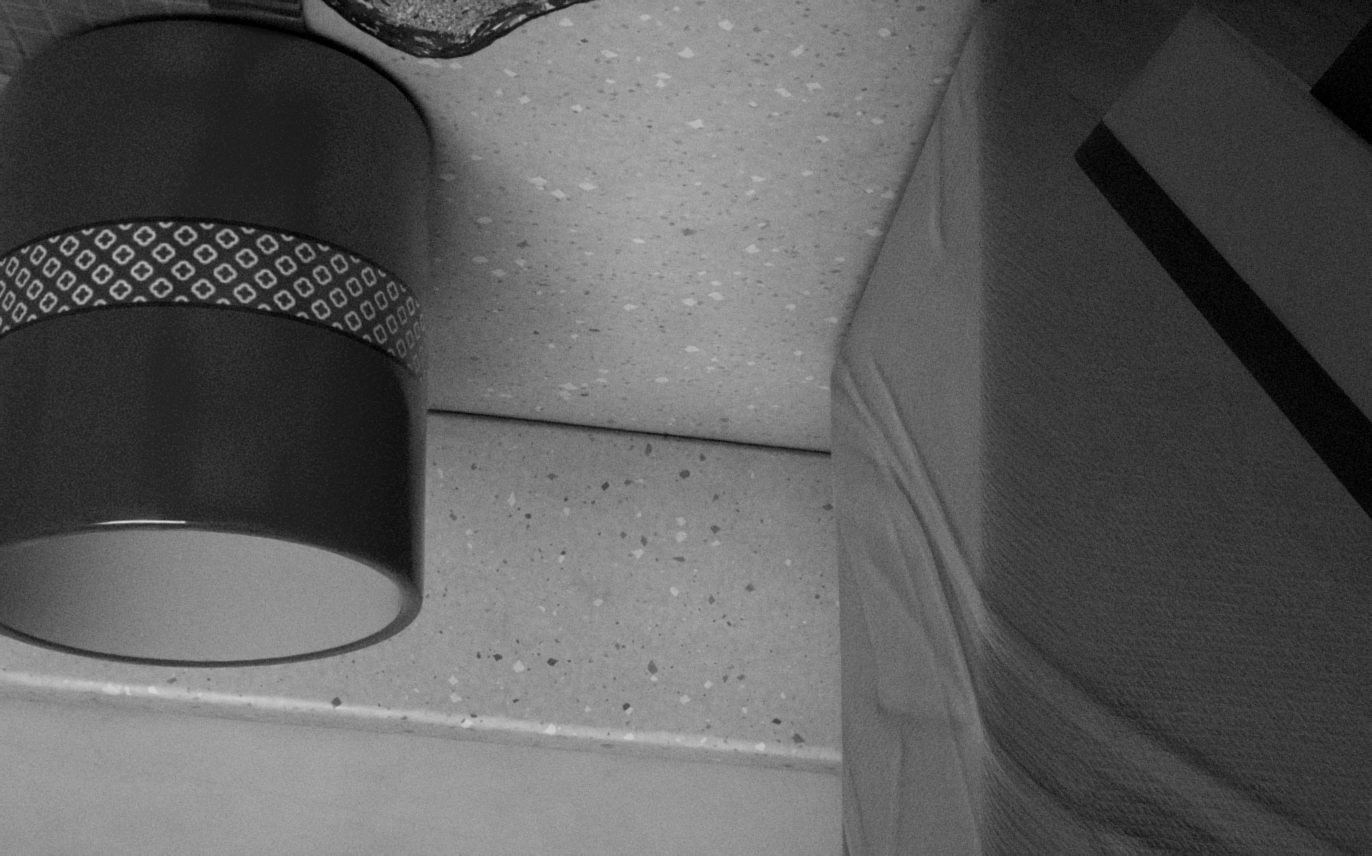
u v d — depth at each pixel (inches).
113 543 15.76
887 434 15.93
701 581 20.36
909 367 15.18
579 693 19.75
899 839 14.24
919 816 13.51
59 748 19.63
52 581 15.28
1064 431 11.93
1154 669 11.35
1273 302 2.37
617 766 20.34
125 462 13.08
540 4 13.19
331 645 15.53
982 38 13.49
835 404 18.37
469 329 19.03
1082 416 11.95
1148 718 11.24
